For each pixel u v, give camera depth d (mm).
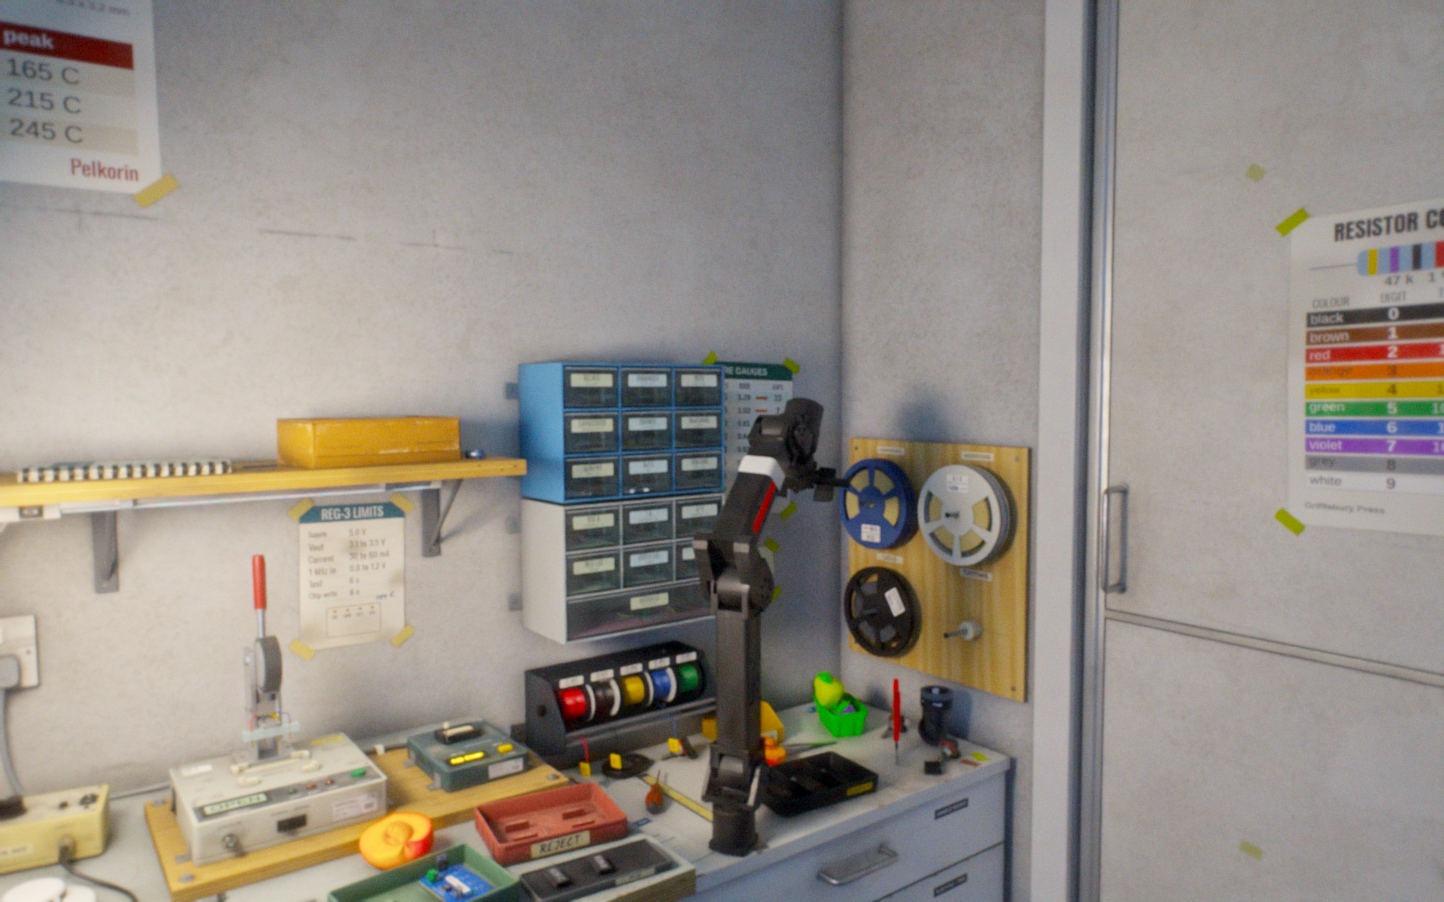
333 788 1067
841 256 1949
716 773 1336
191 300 1246
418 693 1455
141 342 1215
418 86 1412
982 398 1684
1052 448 1555
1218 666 1394
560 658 1601
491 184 1488
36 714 1166
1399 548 1205
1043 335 1560
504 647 1538
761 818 1409
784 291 1861
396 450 1236
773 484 1357
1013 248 1620
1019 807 1657
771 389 1850
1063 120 1515
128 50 1191
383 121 1384
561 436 1416
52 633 1172
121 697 1220
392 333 1406
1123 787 1522
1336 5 1237
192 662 1267
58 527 1171
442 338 1452
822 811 1431
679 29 1685
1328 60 1247
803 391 1904
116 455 1204
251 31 1274
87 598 1193
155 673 1242
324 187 1339
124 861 1029
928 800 1516
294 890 968
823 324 1928
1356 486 1240
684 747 1627
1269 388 1322
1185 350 1414
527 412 1505
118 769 1221
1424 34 1163
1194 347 1403
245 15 1269
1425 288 1171
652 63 1655
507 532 1528
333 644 1374
